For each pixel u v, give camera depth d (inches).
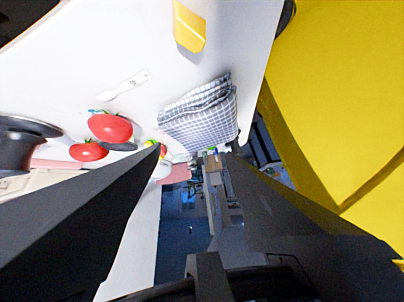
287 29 23.59
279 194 2.26
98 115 7.86
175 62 6.34
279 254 2.54
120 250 35.84
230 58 6.60
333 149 15.67
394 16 16.31
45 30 5.23
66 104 8.24
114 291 33.57
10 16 24.00
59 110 8.66
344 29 18.62
